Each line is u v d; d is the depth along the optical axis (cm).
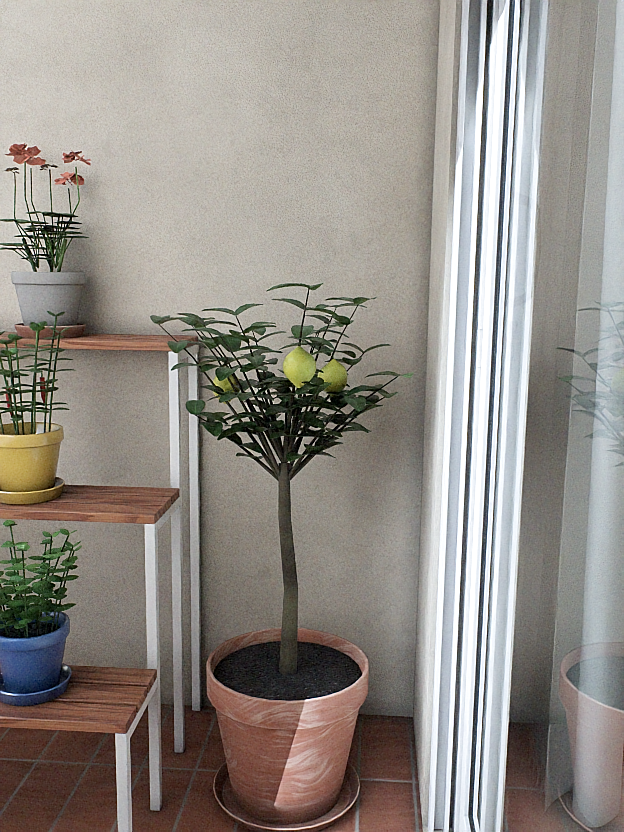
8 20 177.9
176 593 175.5
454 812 154.9
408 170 177.1
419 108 174.8
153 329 186.9
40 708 141.8
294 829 153.6
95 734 188.6
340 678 161.4
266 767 153.6
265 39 174.7
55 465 161.9
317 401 149.0
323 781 157.0
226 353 186.6
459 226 136.4
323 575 193.7
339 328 183.8
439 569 147.8
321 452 157.0
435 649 151.8
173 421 169.3
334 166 178.0
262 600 195.9
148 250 184.0
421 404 185.3
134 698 145.6
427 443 172.7
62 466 193.9
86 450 192.8
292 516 191.9
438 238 157.5
